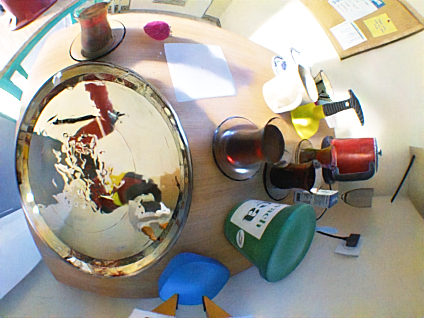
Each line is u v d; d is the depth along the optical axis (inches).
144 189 6.76
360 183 14.55
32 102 3.25
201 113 8.59
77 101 5.51
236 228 7.15
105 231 5.54
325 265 5.97
